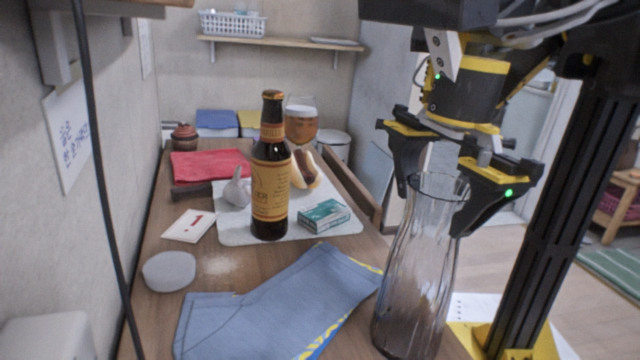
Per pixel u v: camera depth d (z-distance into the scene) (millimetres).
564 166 634
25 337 189
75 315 204
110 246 222
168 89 2189
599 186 621
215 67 2211
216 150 890
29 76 238
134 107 600
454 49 290
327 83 2447
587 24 291
